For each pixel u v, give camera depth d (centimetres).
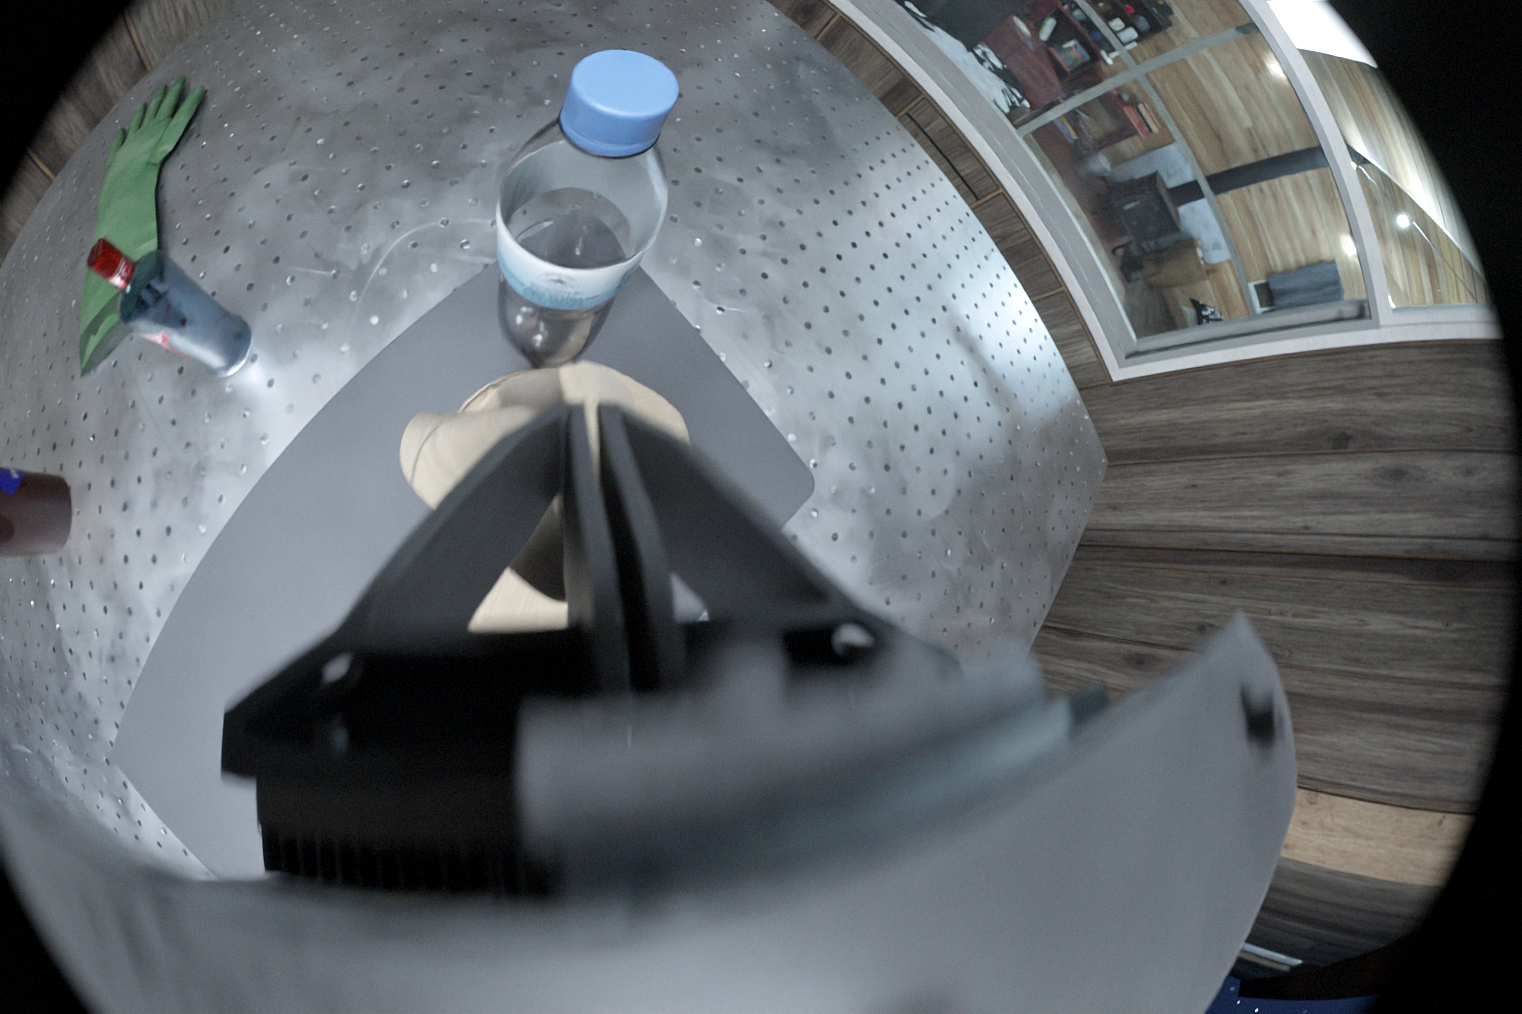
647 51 28.9
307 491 21.8
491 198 25.5
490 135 24.9
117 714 13.6
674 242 30.7
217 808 17.3
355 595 23.2
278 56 14.6
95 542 13.4
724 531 6.4
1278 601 49.1
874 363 37.6
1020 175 52.2
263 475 20.4
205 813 16.7
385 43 19.5
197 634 18.0
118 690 14.0
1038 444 47.3
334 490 22.5
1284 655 43.2
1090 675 76.8
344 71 18.5
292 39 14.6
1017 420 45.6
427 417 14.6
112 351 13.1
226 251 17.7
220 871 16.3
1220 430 53.1
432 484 12.2
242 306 18.8
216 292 17.9
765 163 33.5
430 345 24.6
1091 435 53.2
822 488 35.6
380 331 23.4
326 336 21.9
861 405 37.0
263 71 14.3
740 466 32.6
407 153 22.6
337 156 20.2
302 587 21.7
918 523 39.5
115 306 11.6
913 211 40.0
